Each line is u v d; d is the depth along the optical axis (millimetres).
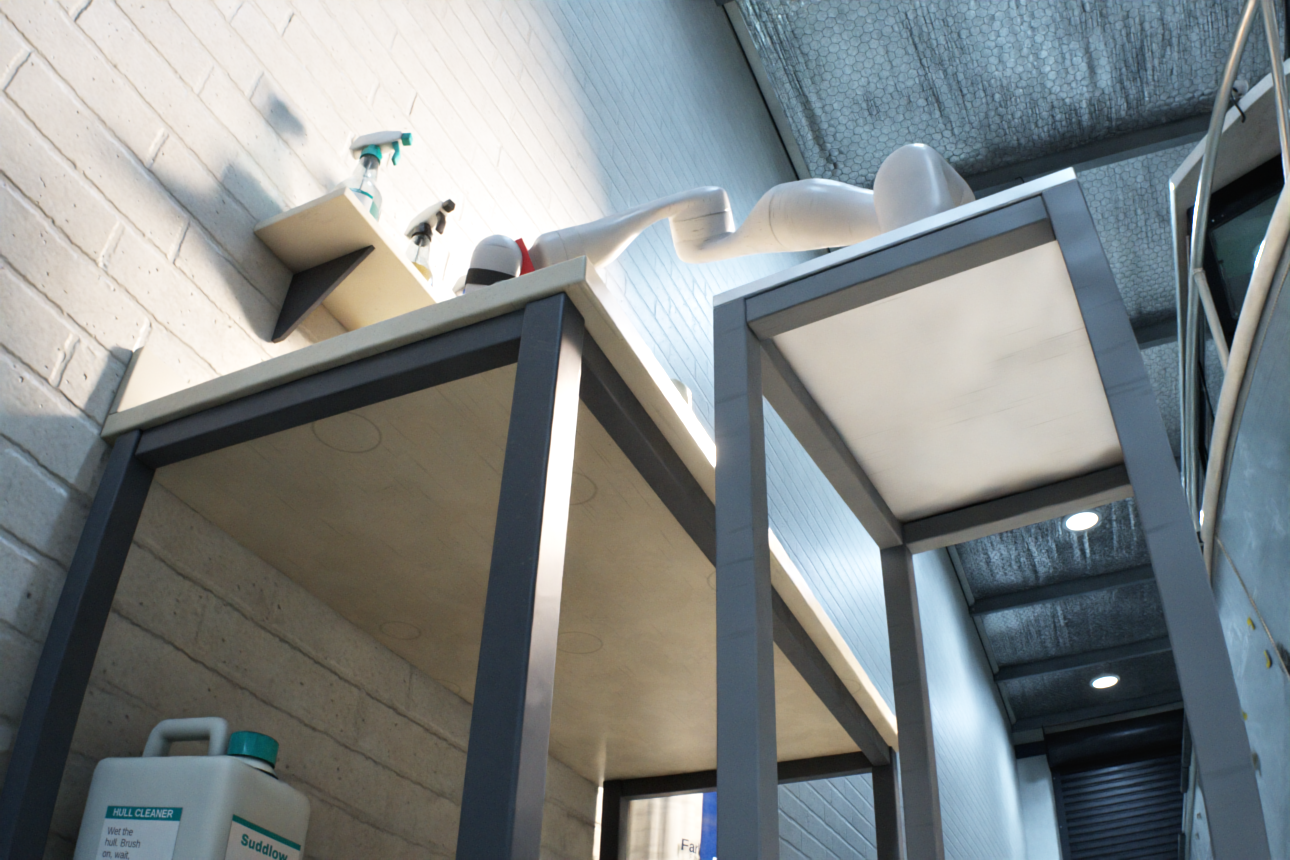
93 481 1072
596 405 953
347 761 1352
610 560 1255
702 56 4462
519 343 887
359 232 1421
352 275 1490
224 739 944
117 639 1051
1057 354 930
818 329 917
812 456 1022
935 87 5508
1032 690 11534
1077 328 900
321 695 1340
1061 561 9313
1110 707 11877
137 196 1224
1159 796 11088
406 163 1876
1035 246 785
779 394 946
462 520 1193
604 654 1477
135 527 1032
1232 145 3296
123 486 1029
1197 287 3052
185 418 1046
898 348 933
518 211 2291
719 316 890
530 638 690
